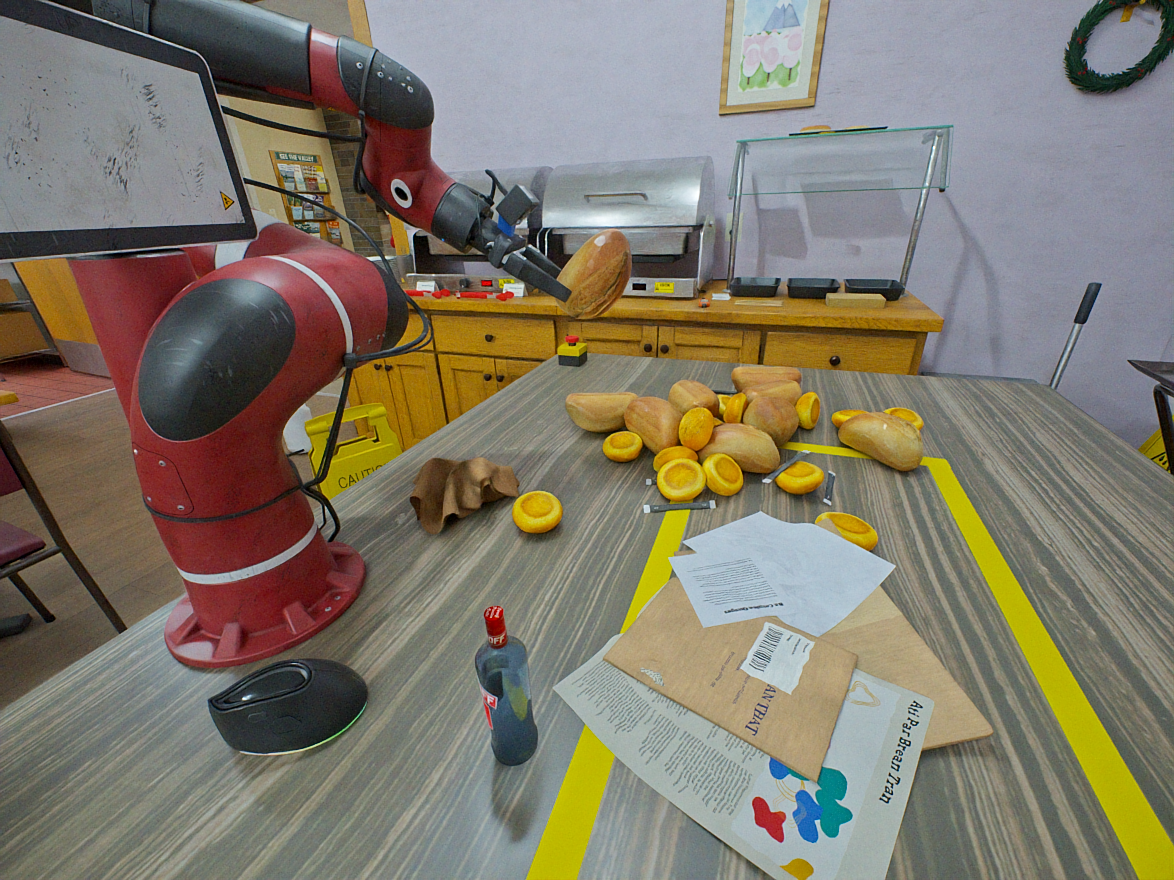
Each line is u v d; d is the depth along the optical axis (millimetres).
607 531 706
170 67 431
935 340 2080
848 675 469
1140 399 1925
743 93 1936
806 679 467
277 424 471
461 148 2427
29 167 334
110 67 383
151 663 517
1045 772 395
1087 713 439
